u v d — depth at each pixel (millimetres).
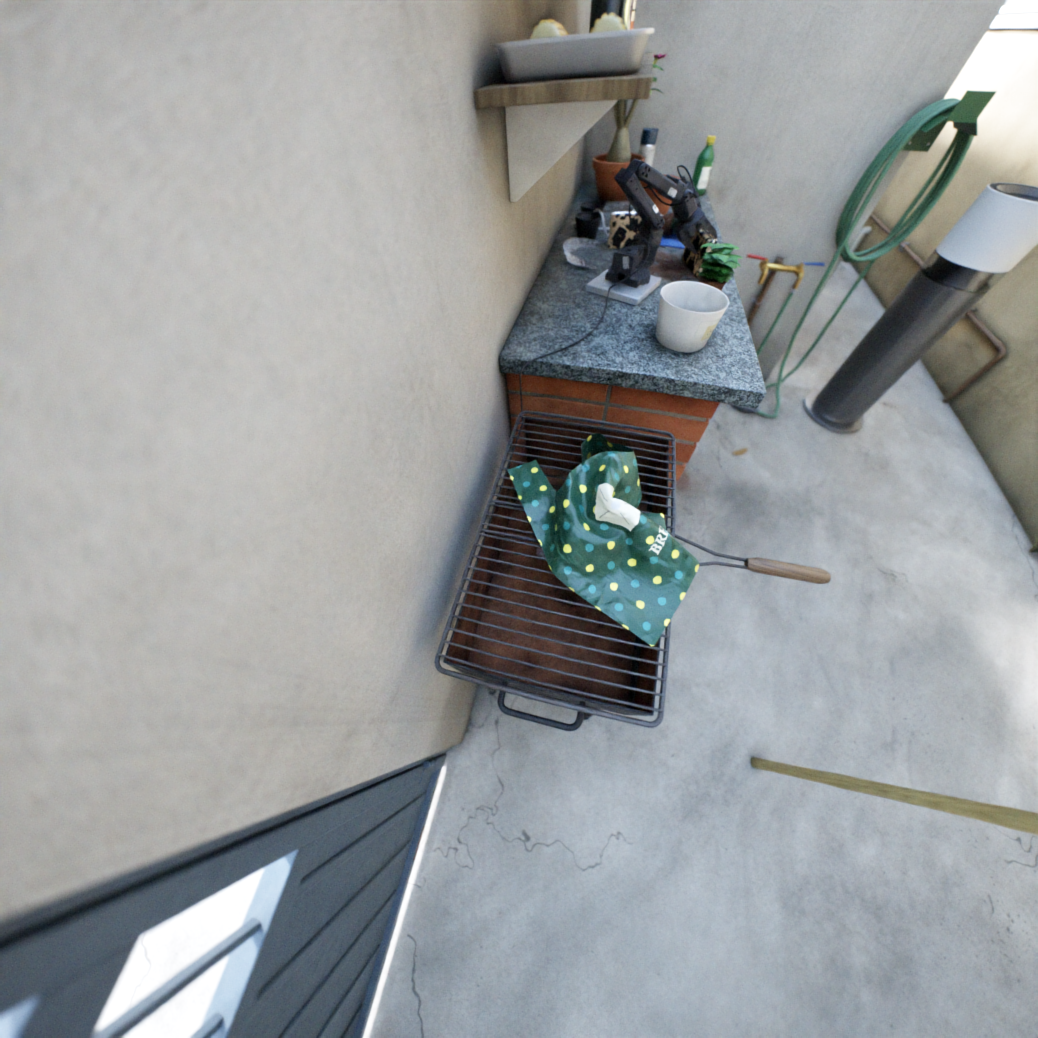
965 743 893
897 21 747
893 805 844
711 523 1383
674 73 961
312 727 310
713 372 602
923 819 818
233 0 129
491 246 517
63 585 123
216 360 170
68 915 154
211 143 139
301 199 193
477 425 638
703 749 984
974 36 724
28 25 82
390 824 671
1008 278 1377
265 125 160
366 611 379
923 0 707
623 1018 692
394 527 411
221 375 175
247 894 868
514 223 599
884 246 1118
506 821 937
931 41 754
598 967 747
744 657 1109
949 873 751
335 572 314
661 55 873
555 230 972
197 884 229
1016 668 975
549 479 807
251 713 235
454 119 331
